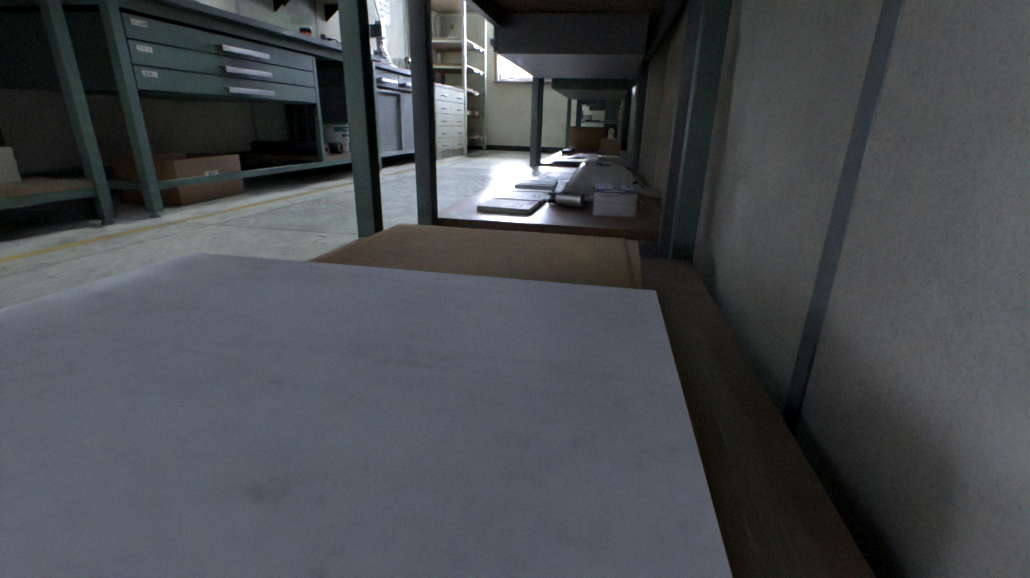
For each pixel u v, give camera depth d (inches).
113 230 64.10
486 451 7.24
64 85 61.04
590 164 66.63
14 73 70.28
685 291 27.67
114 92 74.03
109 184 72.00
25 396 8.29
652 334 11.49
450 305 12.94
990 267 9.84
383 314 12.21
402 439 7.46
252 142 120.73
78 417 7.76
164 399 8.32
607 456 7.21
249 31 87.52
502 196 57.89
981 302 10.00
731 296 28.61
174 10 72.47
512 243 28.45
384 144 154.21
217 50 80.50
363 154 36.24
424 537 5.72
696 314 24.30
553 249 27.43
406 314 12.25
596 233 44.54
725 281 30.24
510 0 59.86
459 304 13.03
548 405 8.47
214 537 5.63
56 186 60.64
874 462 13.20
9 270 47.08
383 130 152.73
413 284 14.51
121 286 13.63
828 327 16.44
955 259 10.83
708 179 37.85
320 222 72.66
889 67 14.09
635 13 63.40
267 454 7.04
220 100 99.88
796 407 18.25
